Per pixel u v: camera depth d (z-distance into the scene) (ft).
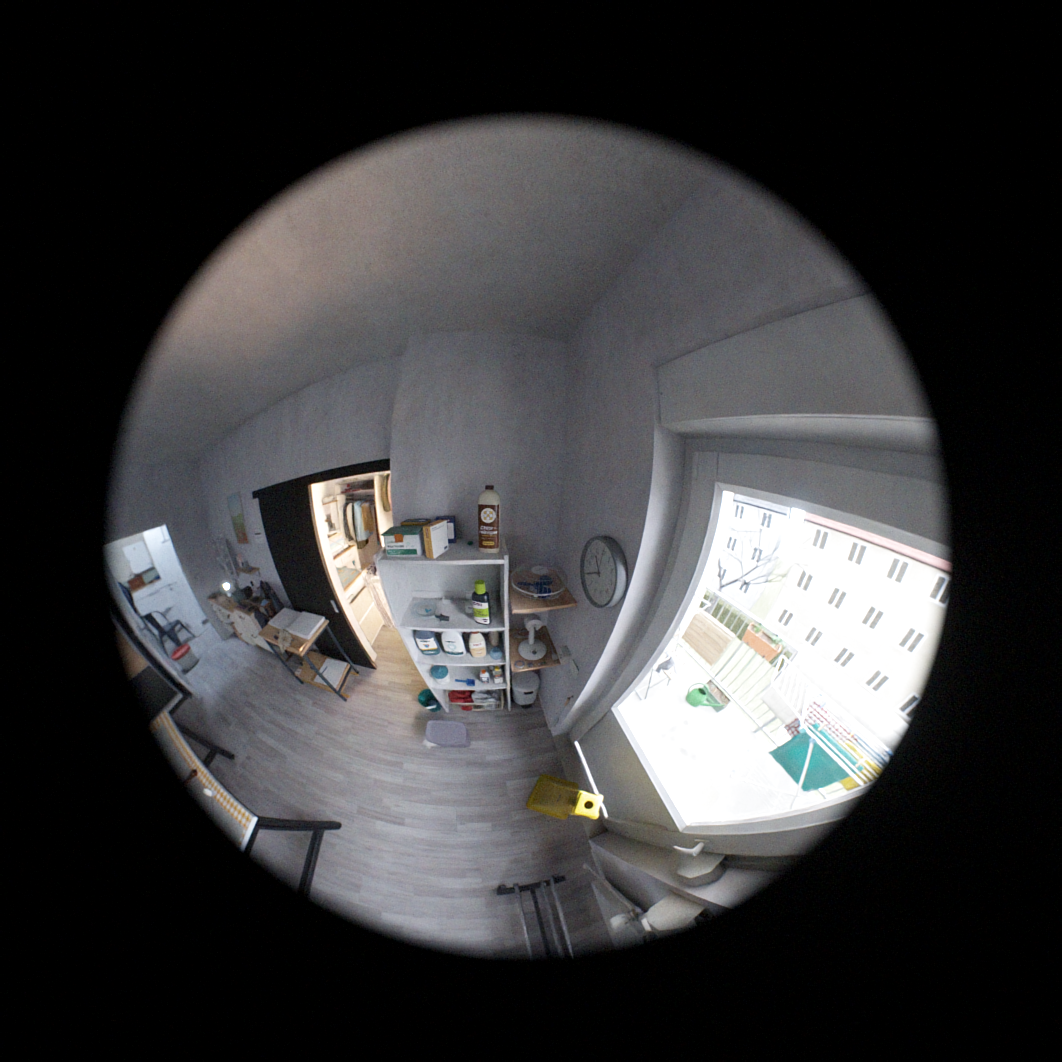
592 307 1.314
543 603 2.668
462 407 2.529
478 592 2.700
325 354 1.121
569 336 2.147
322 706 2.006
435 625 2.710
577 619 2.697
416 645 3.042
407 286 0.685
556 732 3.143
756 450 0.596
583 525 2.580
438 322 1.590
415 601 3.205
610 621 1.879
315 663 2.866
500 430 2.790
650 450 1.275
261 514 1.874
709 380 0.591
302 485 2.236
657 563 1.626
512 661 3.182
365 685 3.551
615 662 2.119
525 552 3.550
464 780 1.808
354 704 2.724
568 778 1.996
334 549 3.986
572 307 1.391
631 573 1.610
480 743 2.939
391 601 2.402
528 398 2.683
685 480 1.358
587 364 1.917
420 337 1.807
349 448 2.629
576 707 2.534
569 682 2.762
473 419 2.640
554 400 2.766
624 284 0.671
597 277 0.750
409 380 2.116
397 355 2.177
